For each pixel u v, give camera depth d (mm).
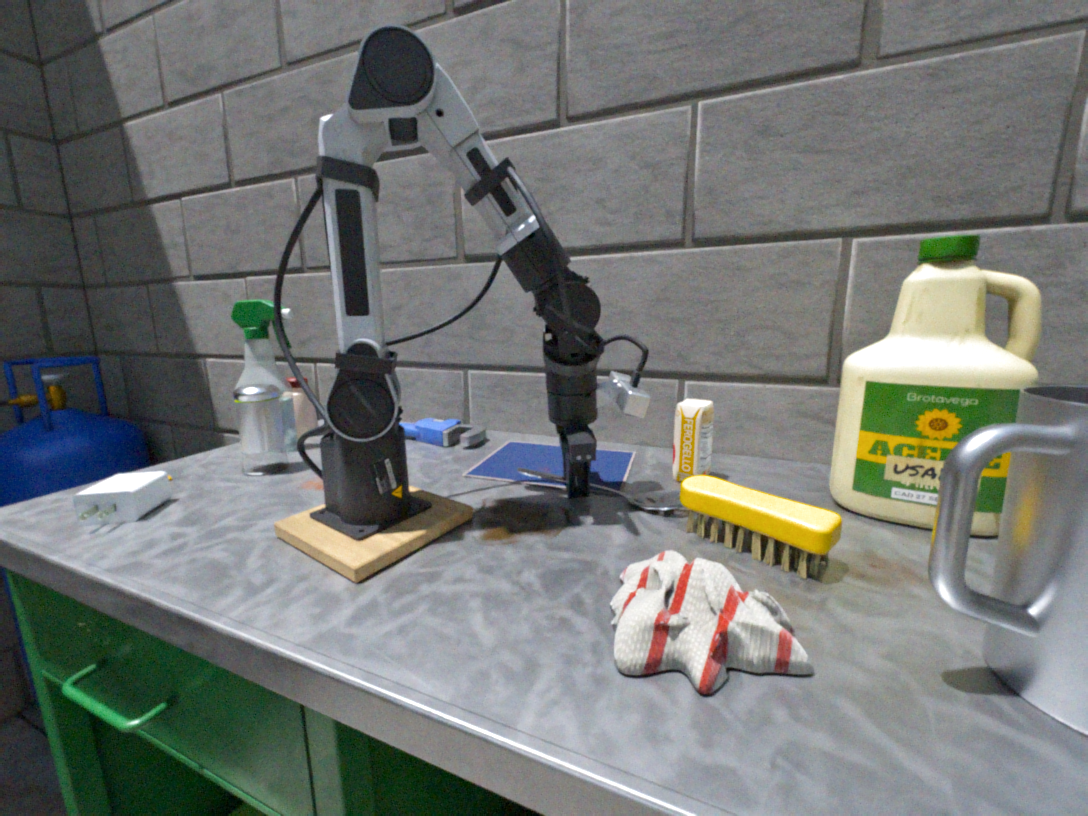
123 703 455
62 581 399
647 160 651
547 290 439
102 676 462
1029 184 501
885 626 304
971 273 415
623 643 269
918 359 422
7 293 1163
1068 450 219
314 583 362
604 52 649
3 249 1151
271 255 983
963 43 503
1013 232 513
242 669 307
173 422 1247
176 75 1002
